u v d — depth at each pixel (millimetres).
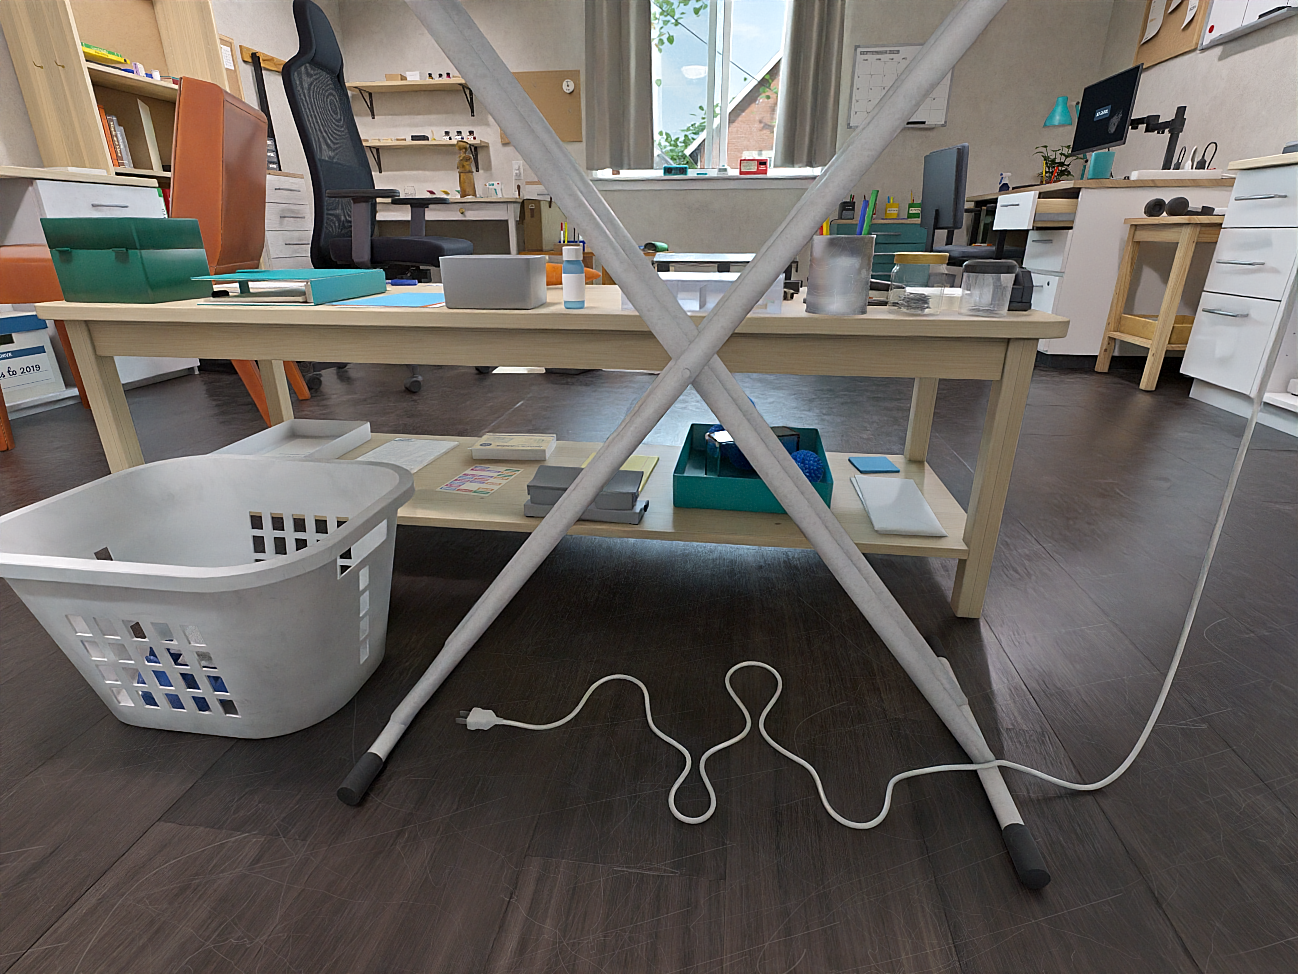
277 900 586
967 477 1592
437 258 2366
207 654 783
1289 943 549
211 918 571
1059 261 2734
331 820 666
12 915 573
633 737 774
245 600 664
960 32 459
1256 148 2655
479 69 535
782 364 912
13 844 640
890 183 4264
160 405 2262
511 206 4101
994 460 912
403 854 629
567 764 735
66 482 1565
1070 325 2791
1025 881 593
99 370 1065
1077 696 842
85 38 2696
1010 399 881
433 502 1133
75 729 787
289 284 1349
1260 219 2014
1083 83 3934
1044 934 557
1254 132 2669
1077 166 4087
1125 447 1812
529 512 1069
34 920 569
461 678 876
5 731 784
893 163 4221
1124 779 714
